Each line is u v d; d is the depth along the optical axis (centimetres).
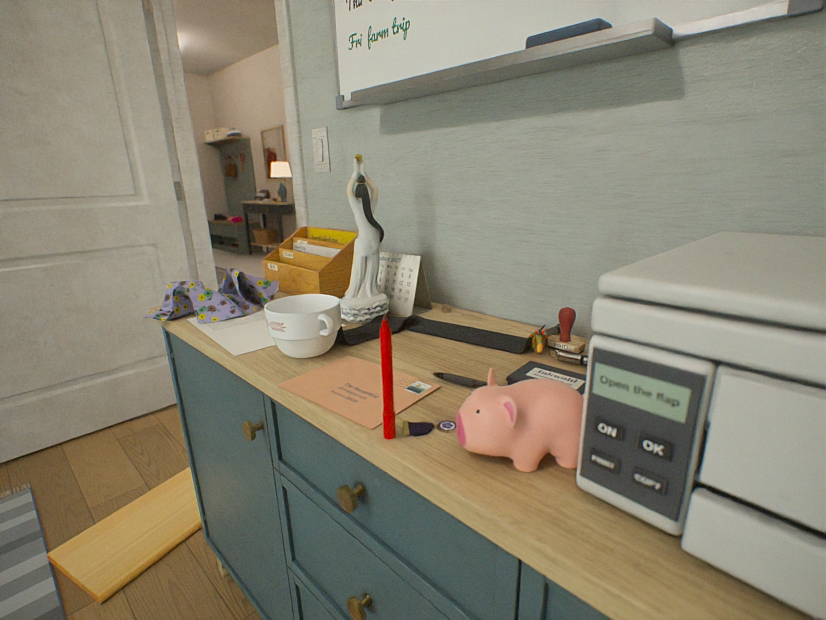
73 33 167.5
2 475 171.3
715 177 59.6
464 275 94.3
